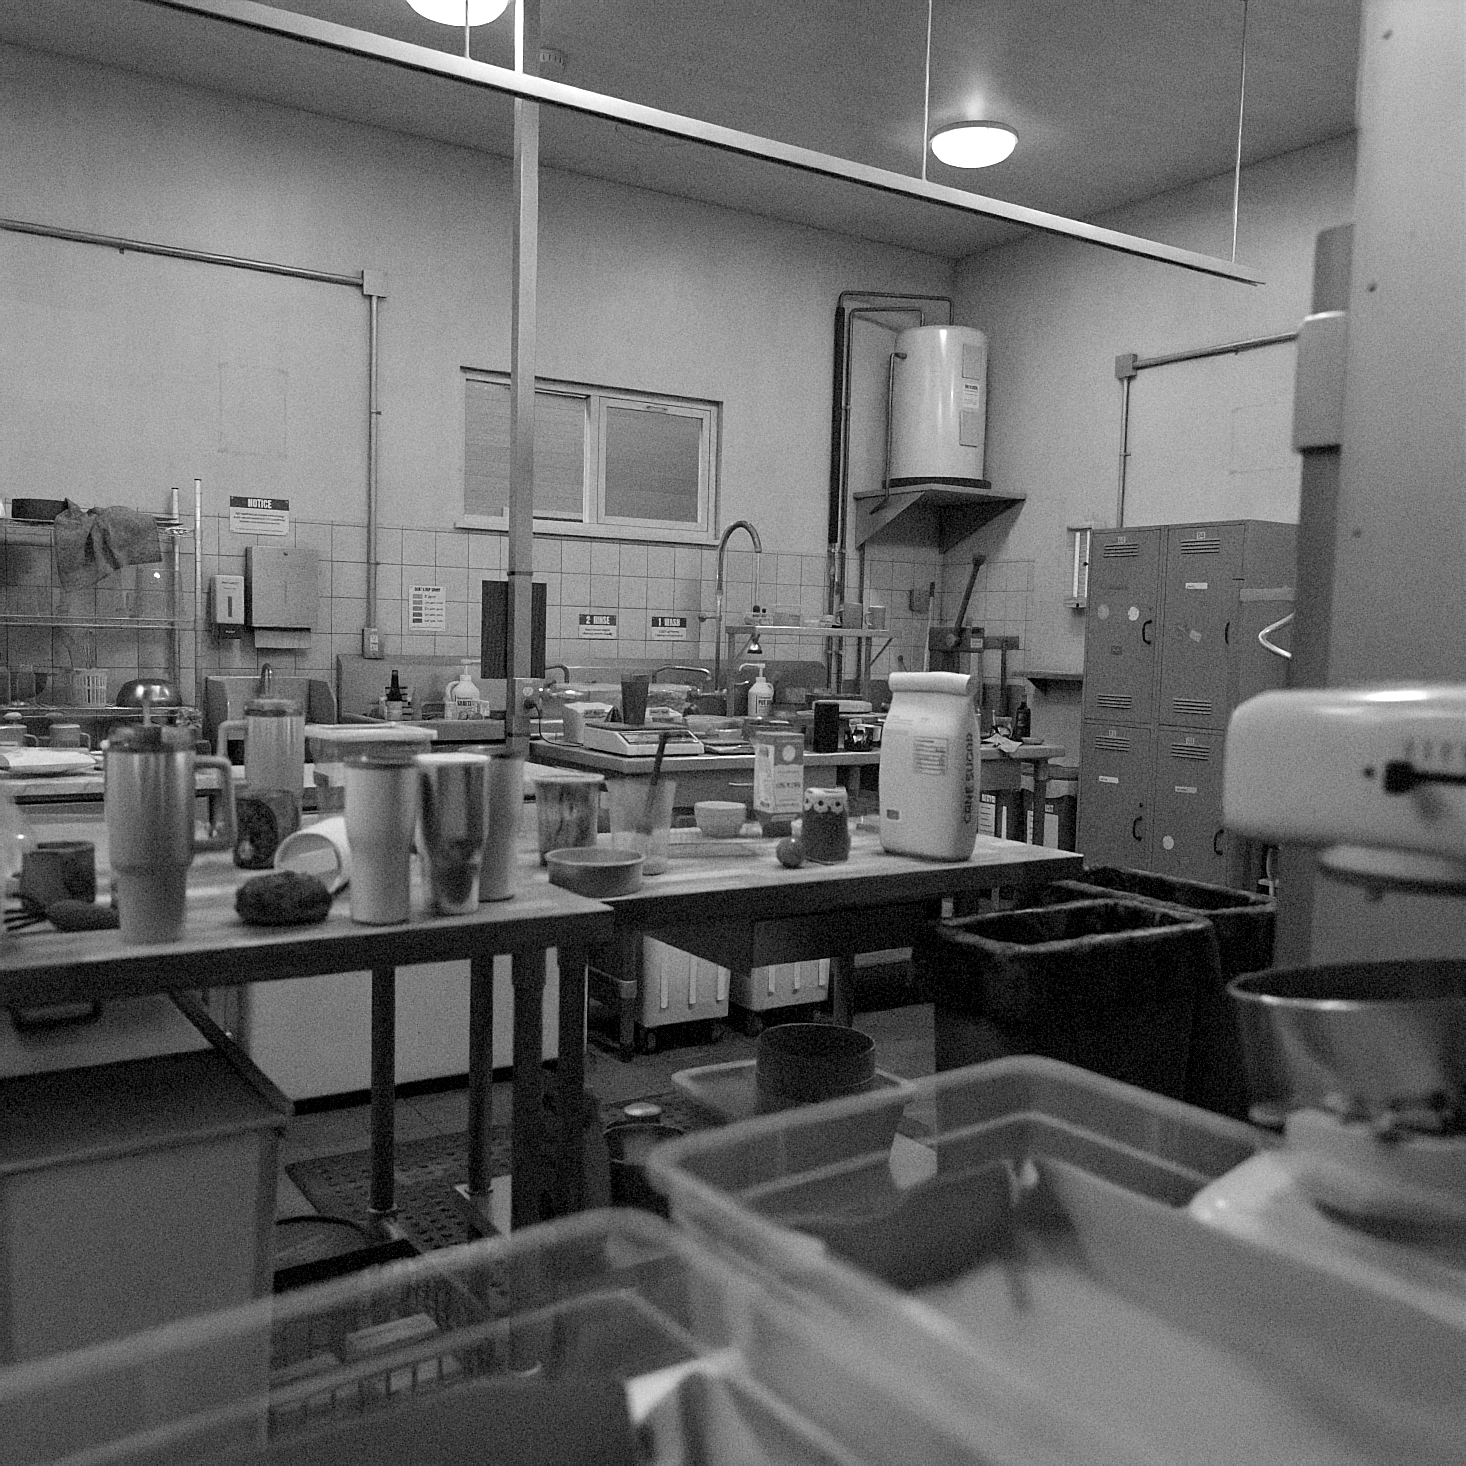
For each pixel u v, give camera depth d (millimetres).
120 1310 1558
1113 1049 2265
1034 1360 856
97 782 3157
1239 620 3850
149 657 5479
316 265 5714
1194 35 4725
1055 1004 2144
